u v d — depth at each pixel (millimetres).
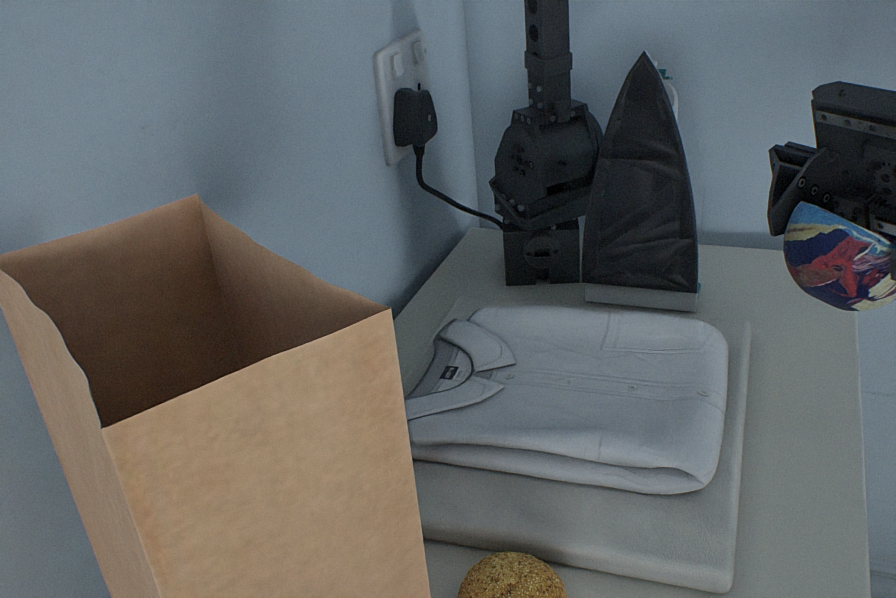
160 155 587
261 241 711
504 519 617
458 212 1133
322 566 348
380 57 861
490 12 1064
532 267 963
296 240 762
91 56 521
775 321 861
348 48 814
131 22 549
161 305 460
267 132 703
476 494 643
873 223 494
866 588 562
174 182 603
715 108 1021
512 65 1087
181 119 603
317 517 337
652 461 615
